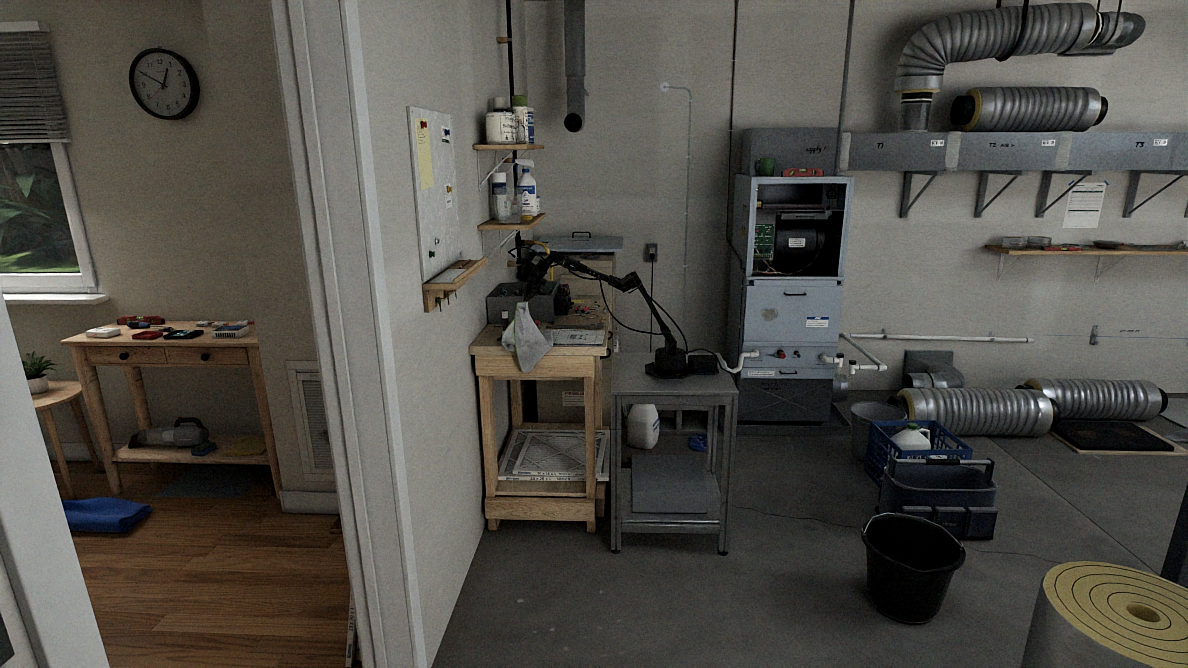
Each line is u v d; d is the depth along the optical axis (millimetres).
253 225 2551
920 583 2113
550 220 4122
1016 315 4140
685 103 3874
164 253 3074
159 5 2748
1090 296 4079
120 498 3054
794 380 3678
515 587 2413
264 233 2558
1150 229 3940
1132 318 4105
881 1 3657
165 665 2050
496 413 3041
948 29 3288
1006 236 3915
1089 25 3181
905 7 3659
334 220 1495
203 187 2970
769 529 2765
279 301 2639
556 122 3945
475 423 2622
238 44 2355
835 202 3562
